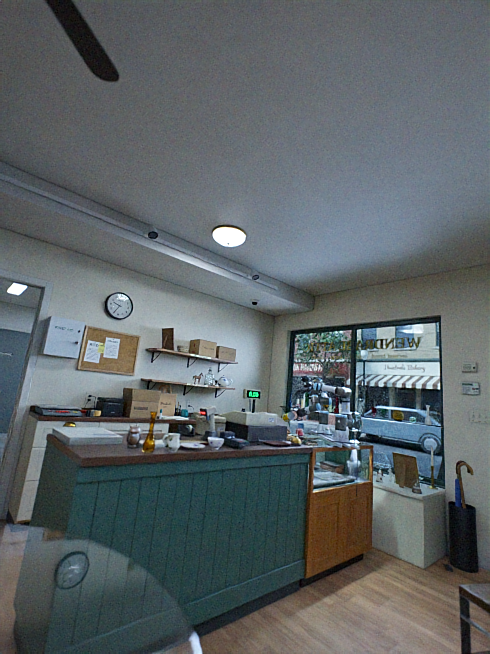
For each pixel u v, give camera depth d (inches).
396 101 64.65
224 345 181.19
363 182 89.06
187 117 73.45
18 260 121.61
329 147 78.01
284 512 85.24
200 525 68.82
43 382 123.30
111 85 67.37
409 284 149.75
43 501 65.02
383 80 60.75
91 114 75.28
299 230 117.75
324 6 50.29
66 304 130.90
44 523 61.74
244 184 94.96
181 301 165.76
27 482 103.96
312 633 71.82
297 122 71.86
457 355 129.76
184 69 62.45
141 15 54.01
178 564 64.83
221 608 69.77
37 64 64.40
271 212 108.02
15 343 271.05
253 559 77.19
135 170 93.57
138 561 59.82
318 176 88.46
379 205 98.50
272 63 59.67
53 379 125.55
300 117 70.51
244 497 77.11
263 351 200.50
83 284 135.79
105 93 69.40
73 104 73.02
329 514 95.72
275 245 131.27
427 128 70.09
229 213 111.15
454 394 127.78
